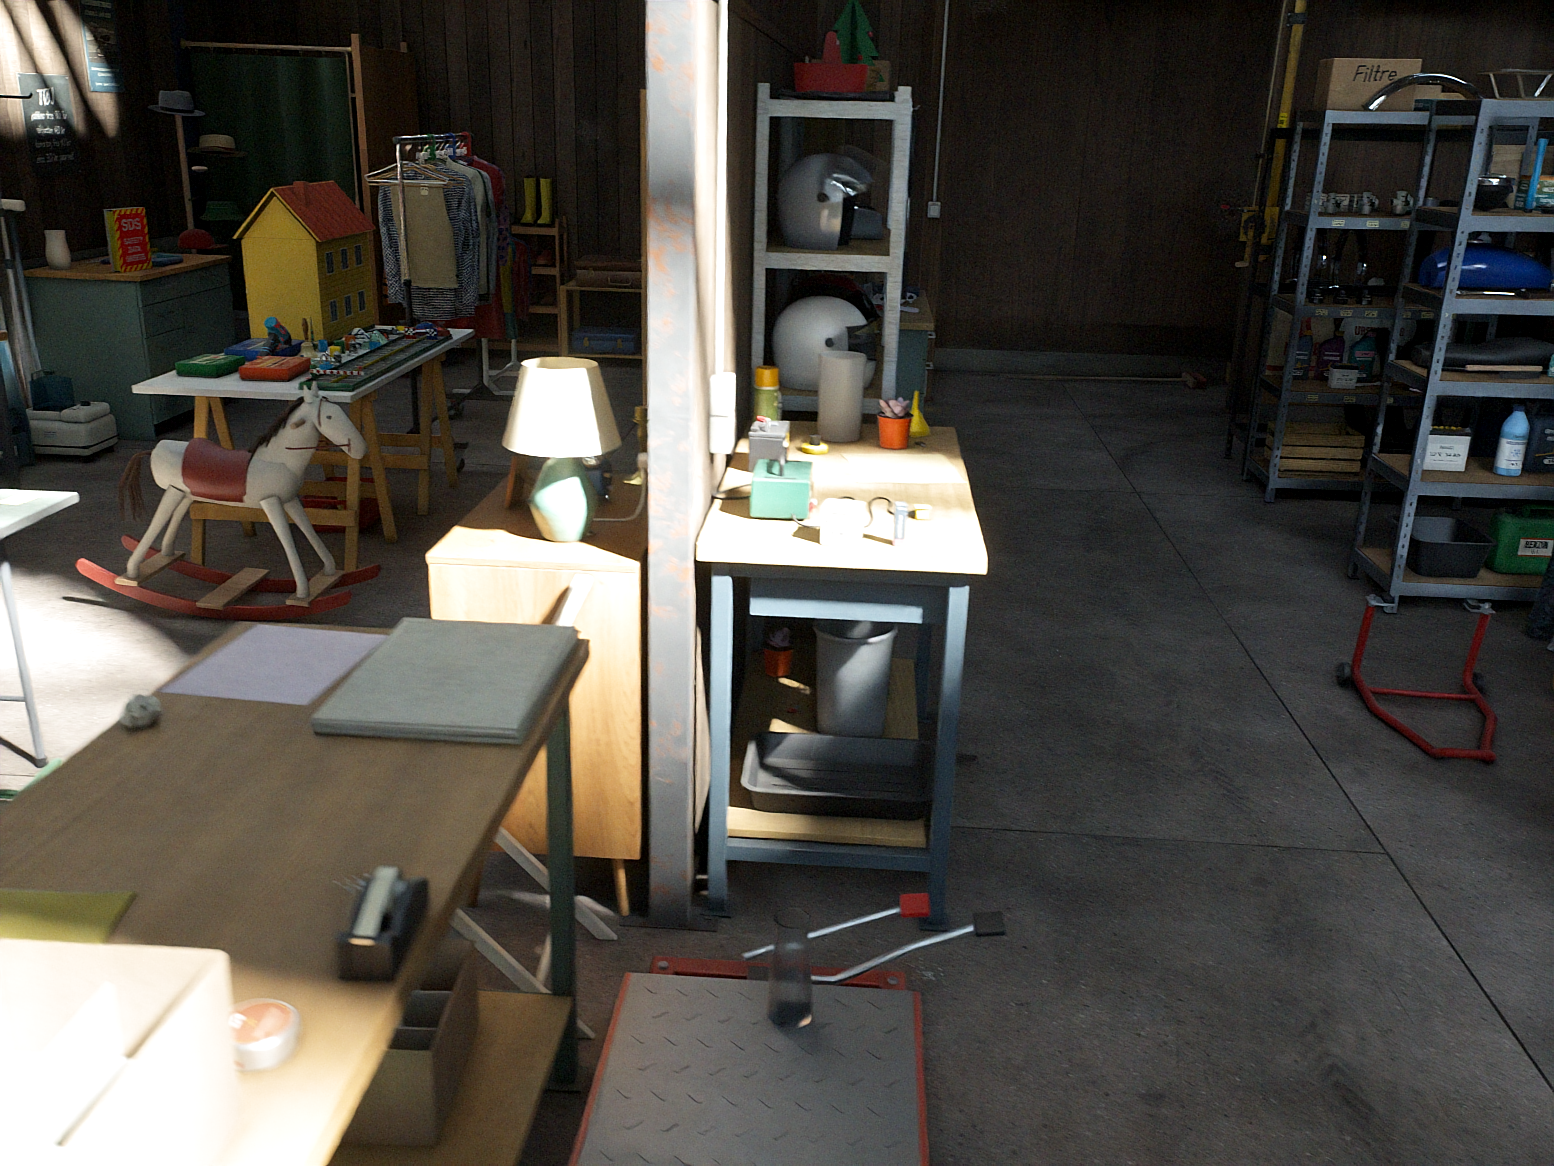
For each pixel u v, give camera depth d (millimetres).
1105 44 9297
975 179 9626
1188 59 9291
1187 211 9596
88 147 7714
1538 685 4637
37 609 4947
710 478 3187
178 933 1527
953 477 3444
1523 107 4683
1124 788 3839
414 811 1797
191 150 8198
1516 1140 2563
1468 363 5140
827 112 3827
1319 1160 2494
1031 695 4438
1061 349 9954
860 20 5150
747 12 3478
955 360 10032
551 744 2391
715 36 2886
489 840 1779
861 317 4159
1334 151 9409
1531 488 5083
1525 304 4881
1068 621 5101
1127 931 3165
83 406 6923
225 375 5280
